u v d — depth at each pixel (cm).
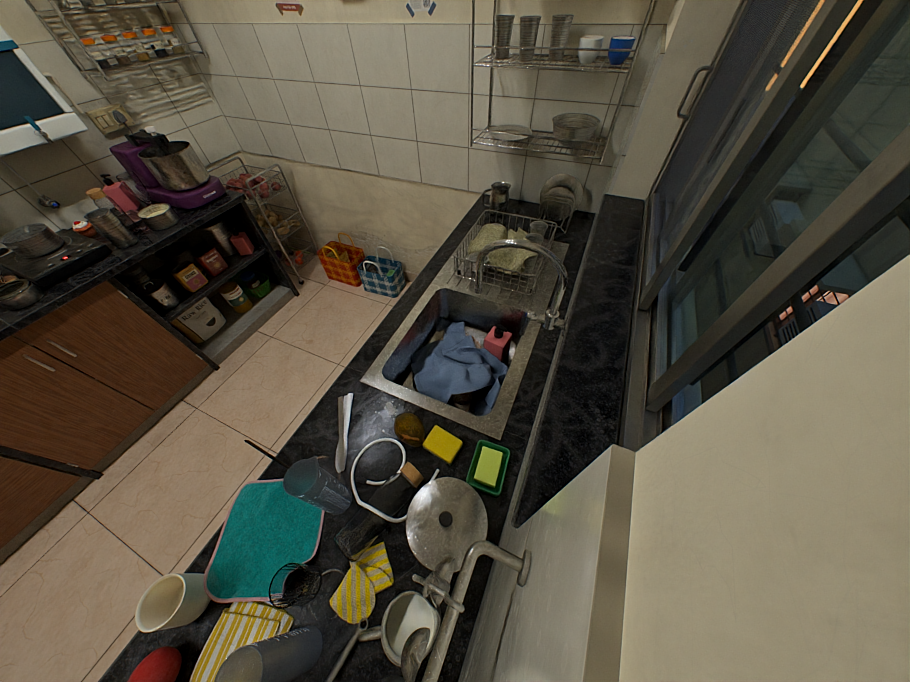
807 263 25.9
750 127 38.5
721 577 7.1
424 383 106.9
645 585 9.9
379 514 64.0
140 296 161.7
